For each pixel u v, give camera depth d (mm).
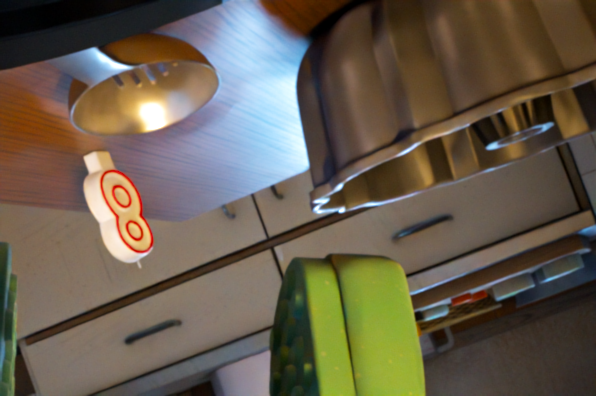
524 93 605
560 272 2089
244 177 1118
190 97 676
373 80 657
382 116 655
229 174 1081
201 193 1123
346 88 668
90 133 662
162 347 2294
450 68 628
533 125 712
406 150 641
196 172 1024
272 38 718
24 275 2374
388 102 654
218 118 866
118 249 824
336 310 116
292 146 1053
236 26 672
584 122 831
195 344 2273
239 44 707
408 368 112
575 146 2004
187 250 2262
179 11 301
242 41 704
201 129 882
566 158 2044
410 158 845
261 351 2273
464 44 621
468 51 620
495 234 2078
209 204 1193
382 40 647
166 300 2283
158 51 600
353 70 664
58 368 2367
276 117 925
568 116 831
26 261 2370
